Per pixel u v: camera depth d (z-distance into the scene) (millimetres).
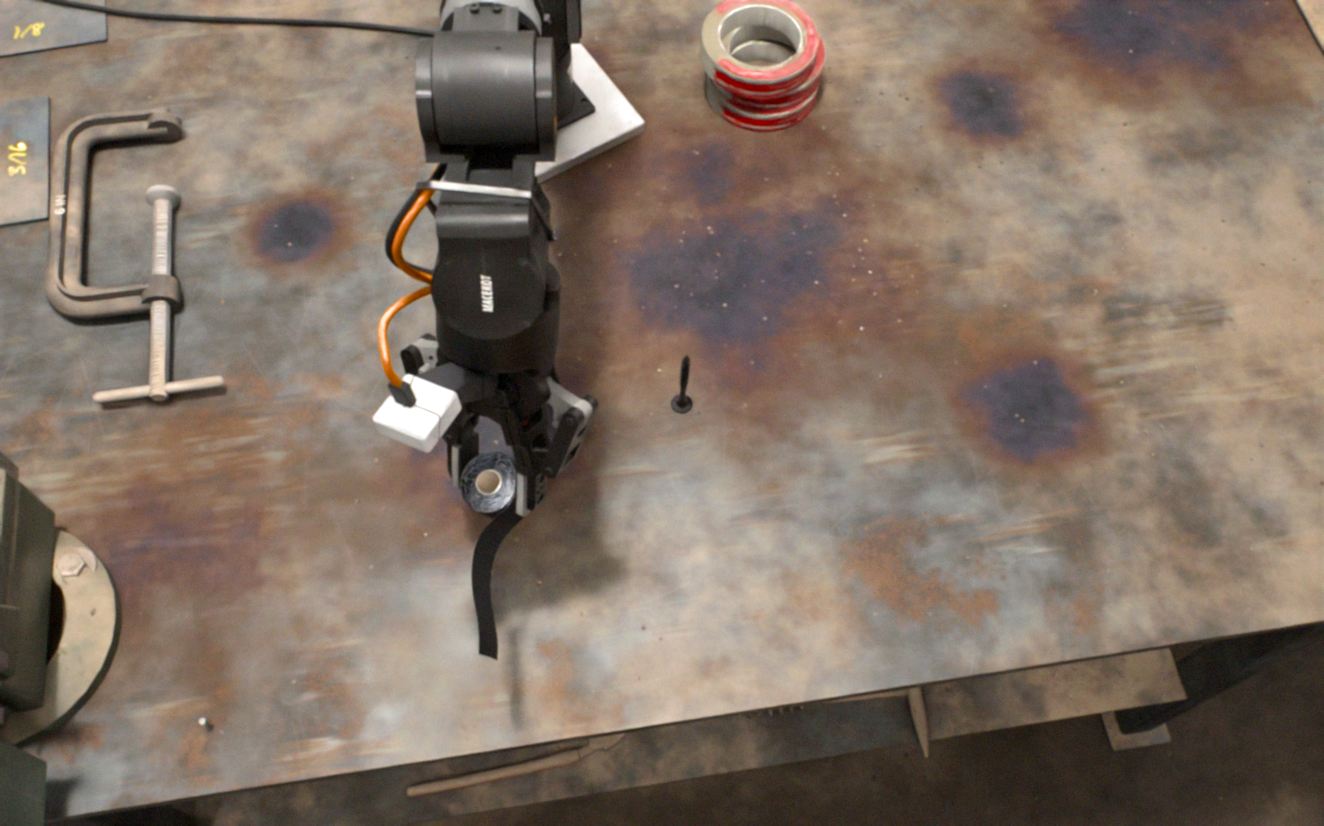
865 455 1024
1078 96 1207
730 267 1107
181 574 965
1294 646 1370
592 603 961
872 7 1257
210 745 905
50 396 1035
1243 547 992
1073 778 1766
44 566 921
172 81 1195
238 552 974
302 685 927
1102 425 1041
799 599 965
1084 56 1231
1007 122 1190
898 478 1015
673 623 954
